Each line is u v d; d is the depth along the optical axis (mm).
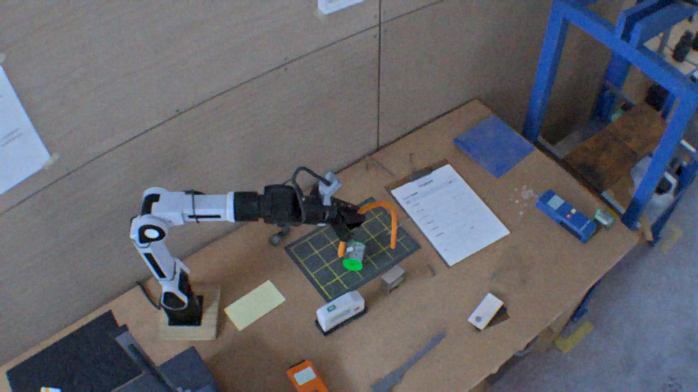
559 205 1550
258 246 1535
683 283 2324
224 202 1057
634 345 2155
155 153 1225
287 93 1359
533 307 1396
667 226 2531
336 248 1522
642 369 2083
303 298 1434
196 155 1310
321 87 1418
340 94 1480
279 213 1048
